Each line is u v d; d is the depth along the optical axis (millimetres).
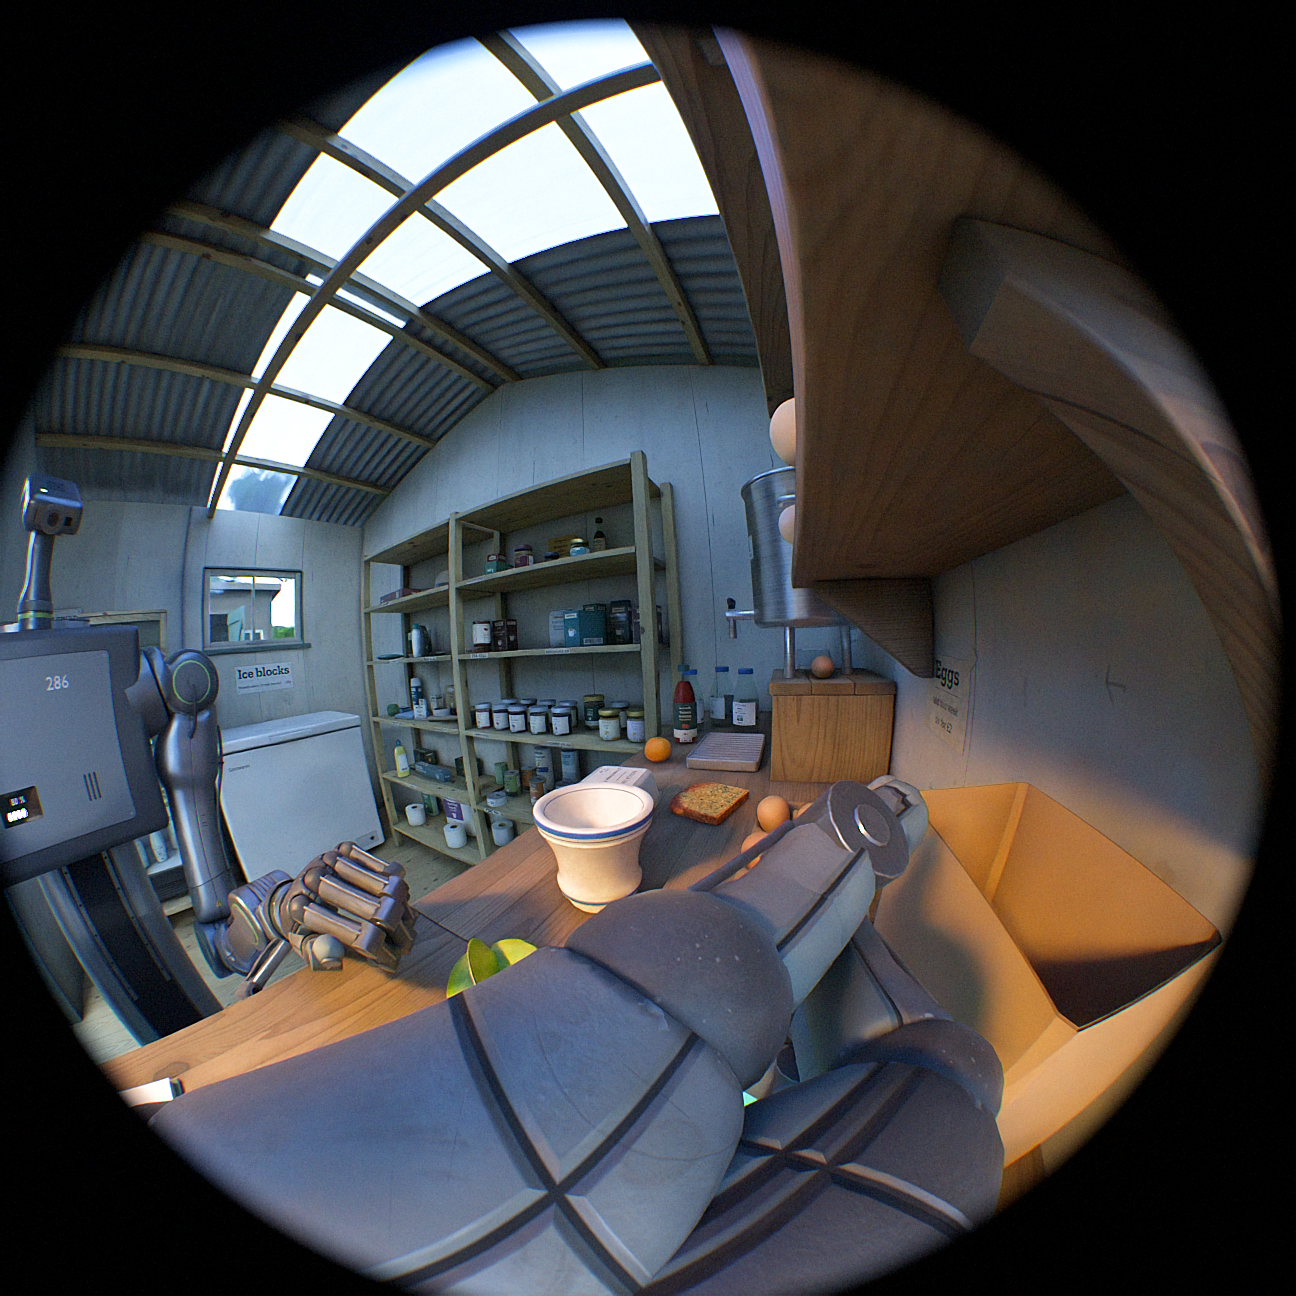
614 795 394
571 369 1488
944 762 332
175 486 935
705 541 1304
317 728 1544
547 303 963
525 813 1416
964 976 66
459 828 1719
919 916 113
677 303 855
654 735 1112
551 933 295
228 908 296
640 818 313
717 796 569
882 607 396
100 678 162
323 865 193
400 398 1452
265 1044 99
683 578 1354
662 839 472
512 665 1735
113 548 667
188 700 308
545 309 973
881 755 552
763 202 126
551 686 1650
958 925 82
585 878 314
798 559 311
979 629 255
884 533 210
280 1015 130
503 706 1433
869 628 406
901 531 200
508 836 1747
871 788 72
